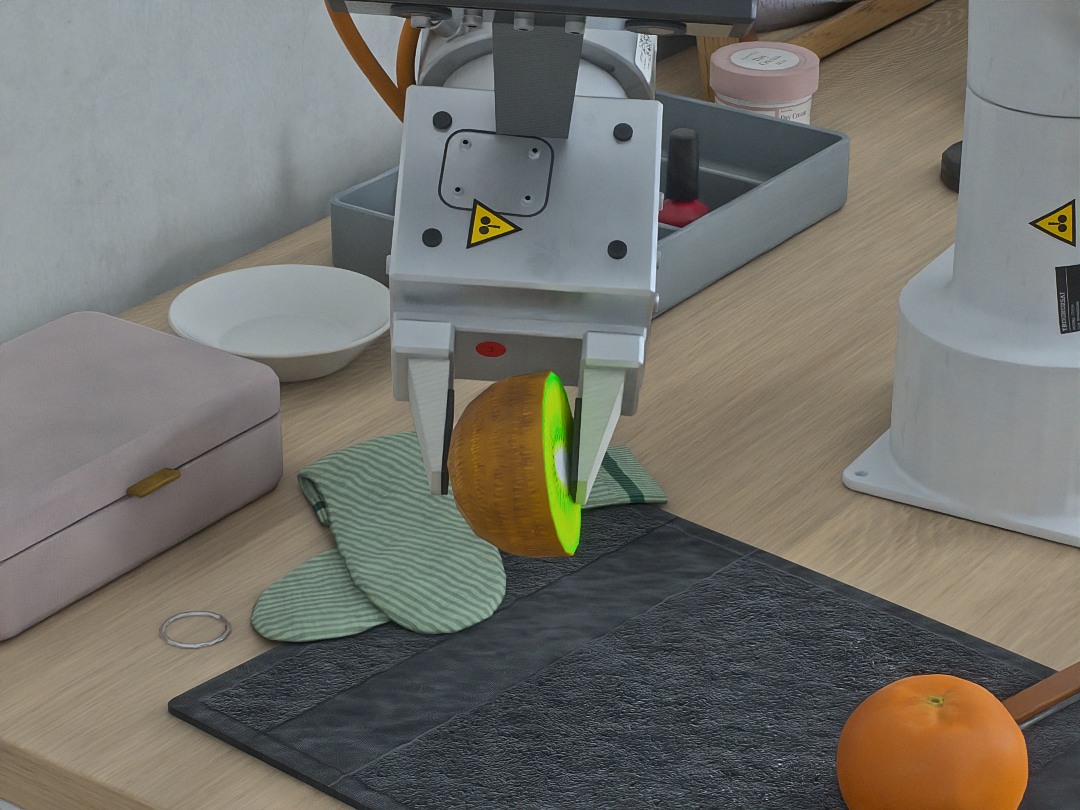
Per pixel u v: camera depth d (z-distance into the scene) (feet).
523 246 2.790
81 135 4.420
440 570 3.656
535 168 2.835
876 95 5.487
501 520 2.690
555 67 2.773
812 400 4.217
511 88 2.800
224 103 4.686
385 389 4.249
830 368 4.323
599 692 3.428
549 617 3.595
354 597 3.616
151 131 4.554
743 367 4.325
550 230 2.800
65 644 3.555
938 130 5.305
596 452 2.762
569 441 2.800
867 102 5.450
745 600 3.637
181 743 3.344
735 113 5.014
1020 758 3.075
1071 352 3.768
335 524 3.800
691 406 4.197
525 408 2.687
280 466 3.927
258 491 3.897
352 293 4.430
